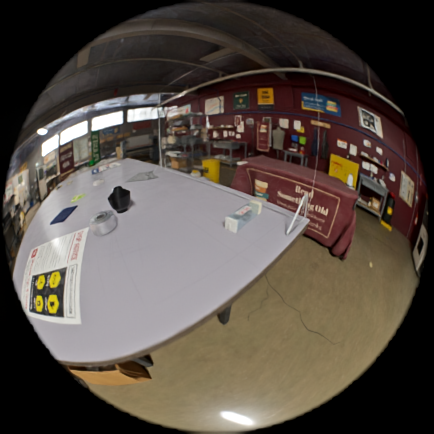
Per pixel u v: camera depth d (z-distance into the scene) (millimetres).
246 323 1004
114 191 547
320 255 1605
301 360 601
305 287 1242
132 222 530
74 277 267
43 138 3007
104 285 278
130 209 623
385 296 649
